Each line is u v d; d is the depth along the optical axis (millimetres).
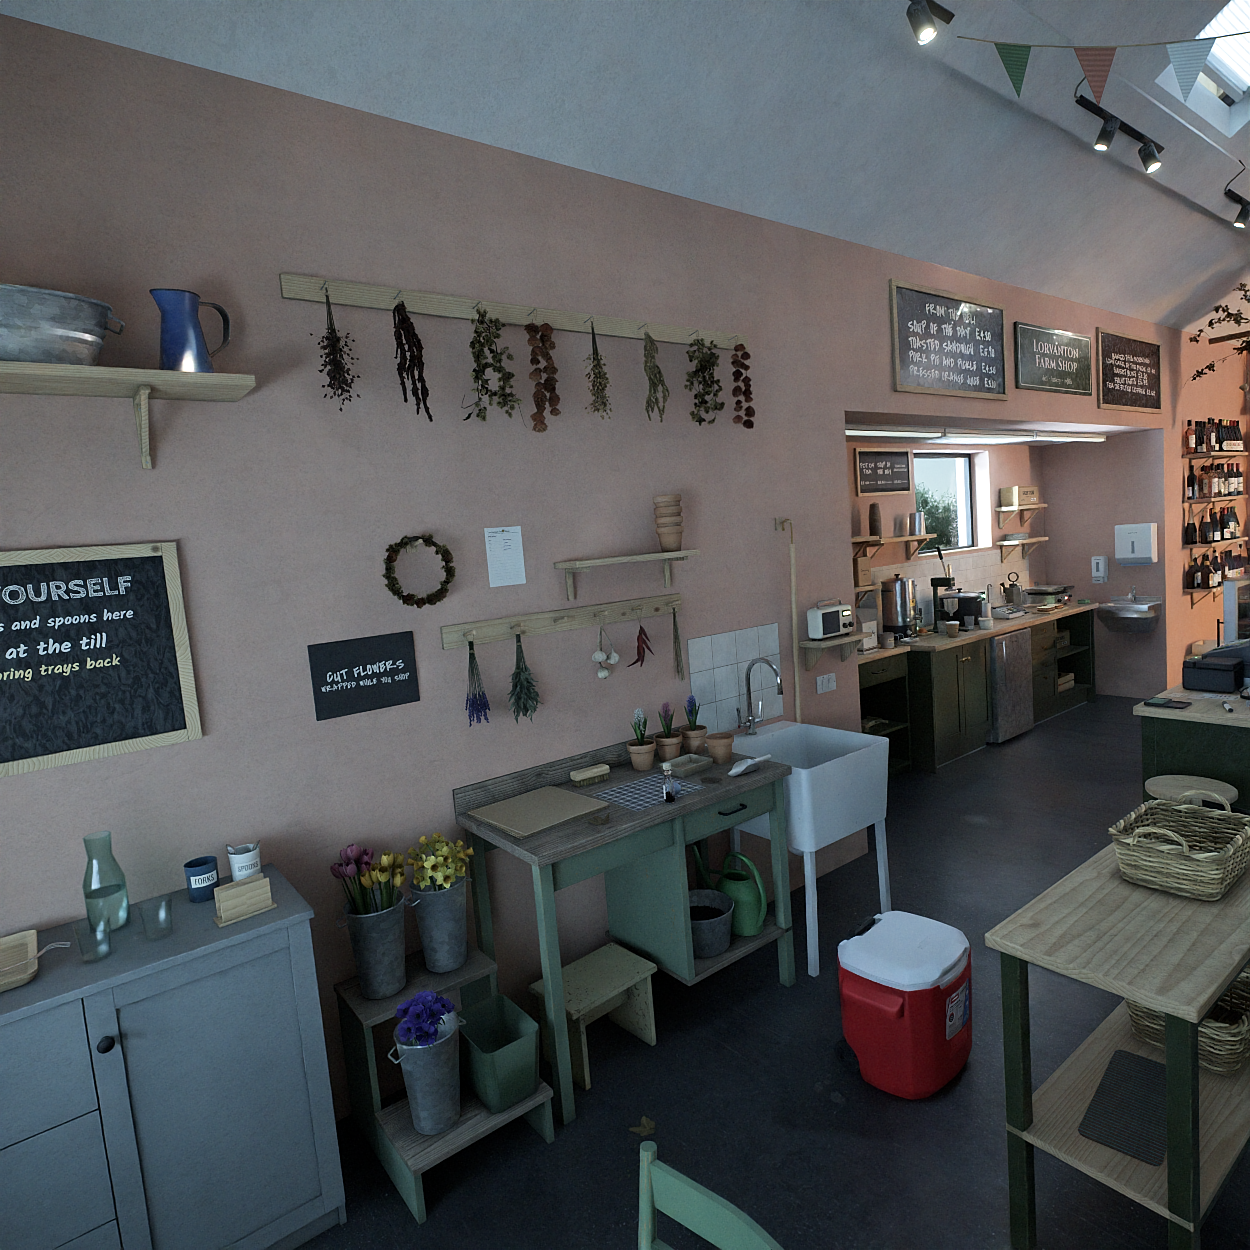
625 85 2757
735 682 3555
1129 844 1988
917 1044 2359
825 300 3875
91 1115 1749
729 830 3571
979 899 3610
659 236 3221
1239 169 4711
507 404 2706
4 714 1962
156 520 2163
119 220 2091
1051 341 5289
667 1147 2296
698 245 3353
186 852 2231
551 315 2893
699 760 3075
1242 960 1657
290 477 2373
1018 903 3544
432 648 2668
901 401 4292
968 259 4546
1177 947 1703
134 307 2117
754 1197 2099
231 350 2265
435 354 2644
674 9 2594
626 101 2811
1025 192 4215
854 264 4007
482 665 2785
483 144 2729
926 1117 2328
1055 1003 2811
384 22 2284
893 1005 2346
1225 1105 1867
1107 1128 1825
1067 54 3345
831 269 3896
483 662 2787
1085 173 4284
